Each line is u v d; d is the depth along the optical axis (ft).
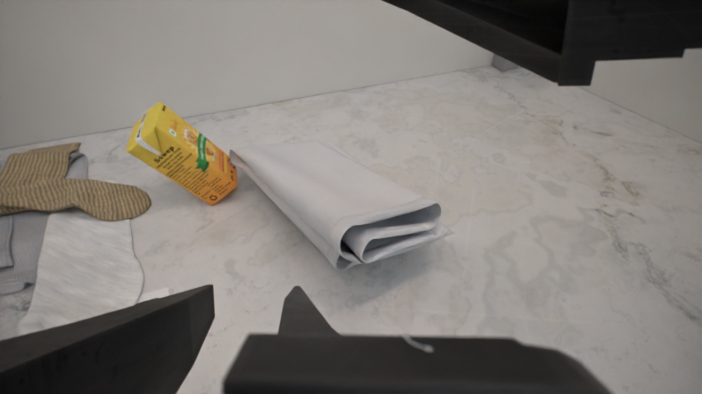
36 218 1.256
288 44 1.818
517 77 2.277
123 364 0.223
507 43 0.240
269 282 1.069
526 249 1.177
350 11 1.841
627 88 1.923
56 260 1.095
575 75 0.200
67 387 0.187
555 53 0.218
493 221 1.276
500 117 1.869
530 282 1.078
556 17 0.256
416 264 1.126
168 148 1.134
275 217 1.282
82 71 1.543
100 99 1.634
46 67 1.486
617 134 1.747
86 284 1.049
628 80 1.909
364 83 2.130
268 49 1.794
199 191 1.265
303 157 1.282
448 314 0.993
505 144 1.668
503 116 1.878
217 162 1.271
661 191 1.414
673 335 0.952
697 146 1.671
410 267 1.117
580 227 1.257
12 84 1.475
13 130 1.573
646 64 1.815
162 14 1.533
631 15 0.172
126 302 1.001
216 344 0.922
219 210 1.307
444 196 1.379
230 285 1.060
